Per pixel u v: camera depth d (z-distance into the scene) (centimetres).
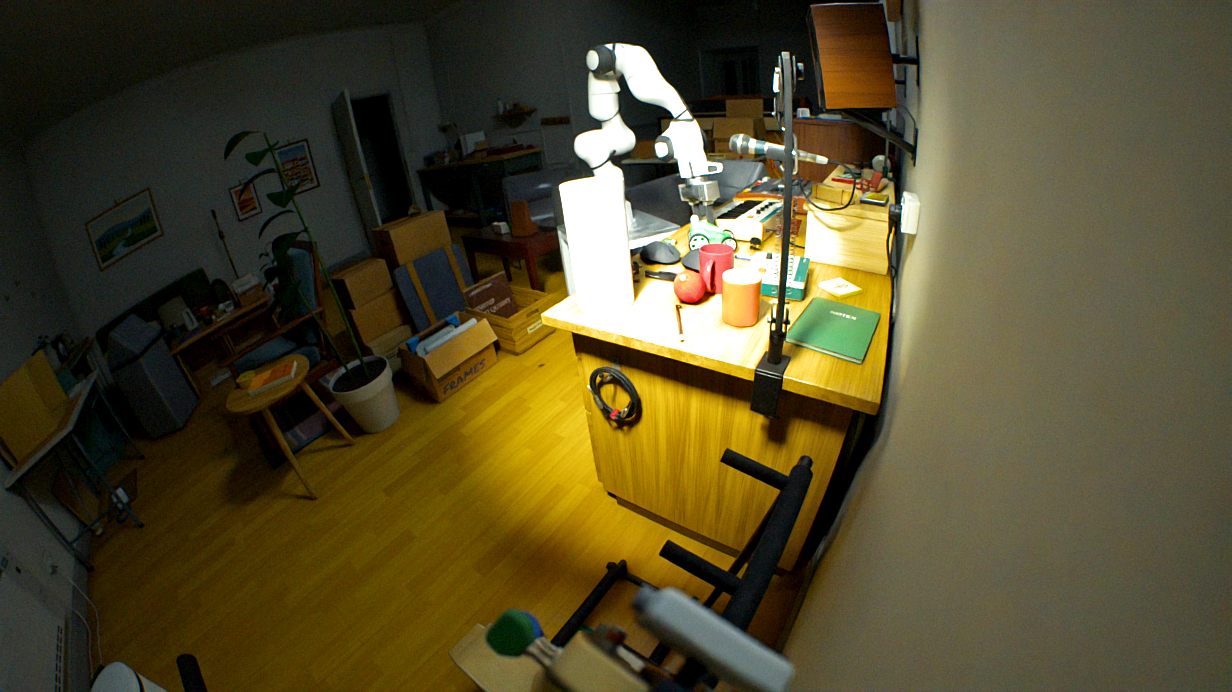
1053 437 9.0
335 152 417.4
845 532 64.1
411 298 238.1
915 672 12.5
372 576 116.2
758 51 525.9
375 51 407.4
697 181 115.3
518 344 222.1
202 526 132.0
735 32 527.8
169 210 278.4
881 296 83.2
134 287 264.0
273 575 114.2
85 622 67.2
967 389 21.2
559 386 197.0
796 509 46.1
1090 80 5.4
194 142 278.0
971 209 25.8
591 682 9.9
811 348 69.4
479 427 177.9
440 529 132.3
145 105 213.9
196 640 84.9
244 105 309.0
